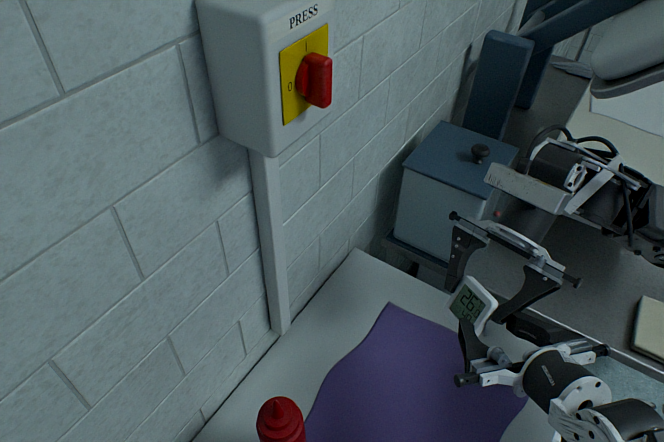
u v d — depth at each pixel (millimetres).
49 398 411
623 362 837
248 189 541
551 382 428
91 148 344
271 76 371
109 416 495
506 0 1164
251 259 614
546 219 558
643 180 613
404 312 835
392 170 957
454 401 724
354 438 682
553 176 555
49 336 383
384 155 880
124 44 332
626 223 598
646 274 956
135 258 432
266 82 372
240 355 706
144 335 489
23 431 402
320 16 394
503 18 1213
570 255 987
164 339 524
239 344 688
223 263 561
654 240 611
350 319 824
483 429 695
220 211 512
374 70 692
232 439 678
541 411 717
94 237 380
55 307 376
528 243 567
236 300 625
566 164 547
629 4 868
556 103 1410
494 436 688
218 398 704
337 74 605
